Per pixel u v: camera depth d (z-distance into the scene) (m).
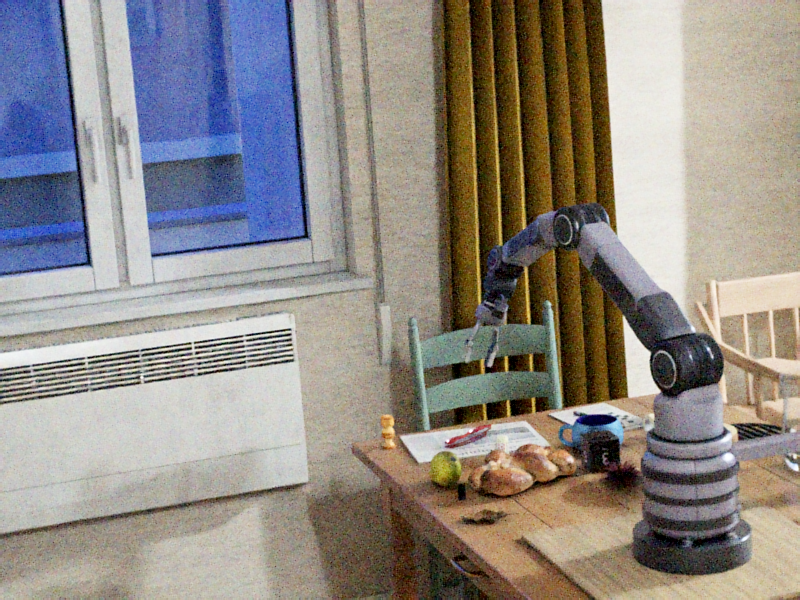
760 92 4.723
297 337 4.418
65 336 4.221
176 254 4.358
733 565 2.859
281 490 4.482
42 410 4.143
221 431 4.301
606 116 4.374
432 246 4.492
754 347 4.869
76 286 4.260
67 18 4.132
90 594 4.365
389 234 4.447
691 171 4.699
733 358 4.269
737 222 4.775
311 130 4.382
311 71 4.353
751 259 4.812
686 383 2.822
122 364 4.247
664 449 2.850
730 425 3.368
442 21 4.216
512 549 3.050
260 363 4.309
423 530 3.505
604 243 3.008
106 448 4.213
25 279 4.216
